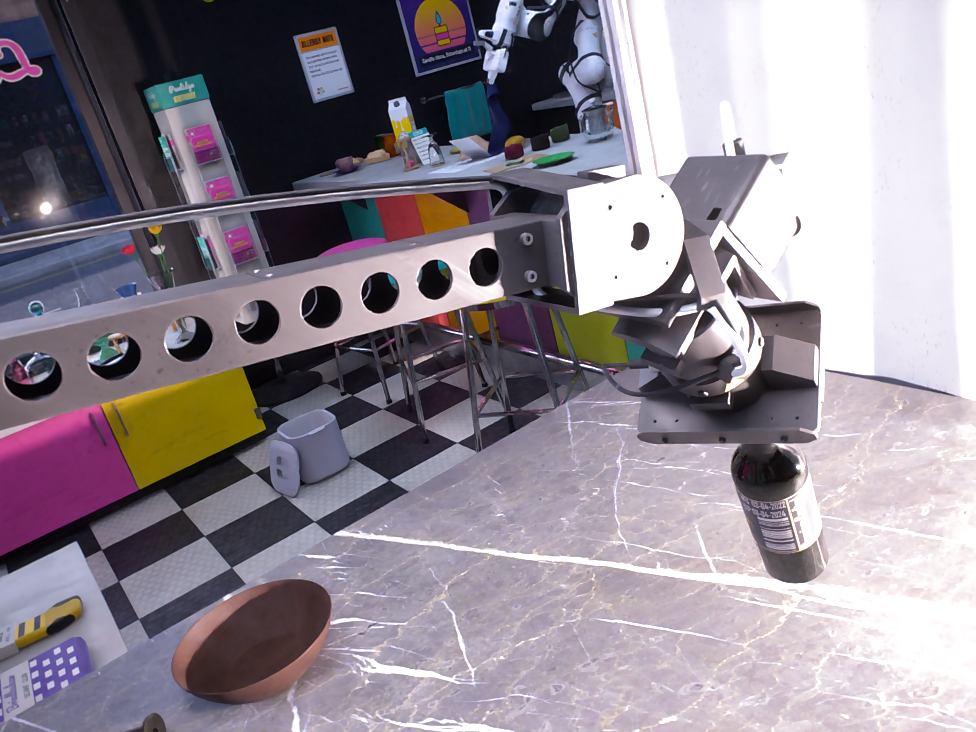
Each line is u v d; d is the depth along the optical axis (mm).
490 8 4653
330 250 3621
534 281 390
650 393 484
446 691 810
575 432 1246
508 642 853
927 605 759
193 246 3937
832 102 1061
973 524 844
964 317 1025
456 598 943
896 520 879
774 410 502
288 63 4055
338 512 2787
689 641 791
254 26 3935
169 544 2879
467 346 2577
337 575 1048
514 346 3225
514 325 3418
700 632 798
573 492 1090
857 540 865
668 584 874
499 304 2440
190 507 3112
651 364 474
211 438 3356
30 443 2981
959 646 708
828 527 896
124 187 3807
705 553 906
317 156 4215
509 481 1159
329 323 372
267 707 853
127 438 3169
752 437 503
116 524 3136
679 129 1289
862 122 1044
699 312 439
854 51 1015
